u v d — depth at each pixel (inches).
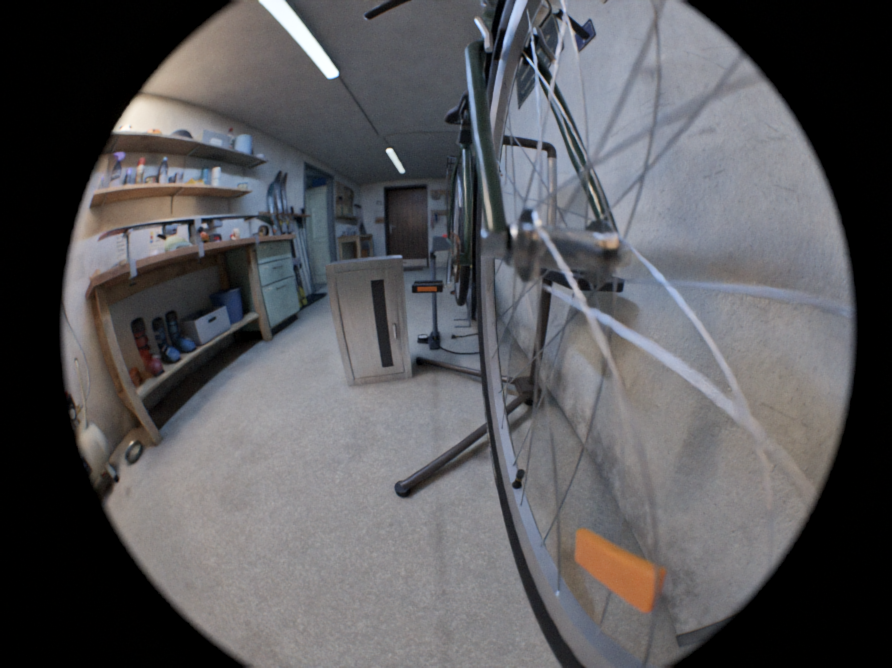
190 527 8.20
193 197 32.33
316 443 28.75
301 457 25.78
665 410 15.48
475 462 27.88
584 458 26.73
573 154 7.00
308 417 33.65
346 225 164.05
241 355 51.72
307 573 11.46
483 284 17.88
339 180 139.61
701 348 12.03
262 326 59.05
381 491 23.09
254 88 25.86
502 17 4.18
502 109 9.96
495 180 6.12
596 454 25.65
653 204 15.40
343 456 27.38
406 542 17.34
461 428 33.89
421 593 12.16
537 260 5.31
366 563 14.40
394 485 23.06
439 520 20.10
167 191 20.05
